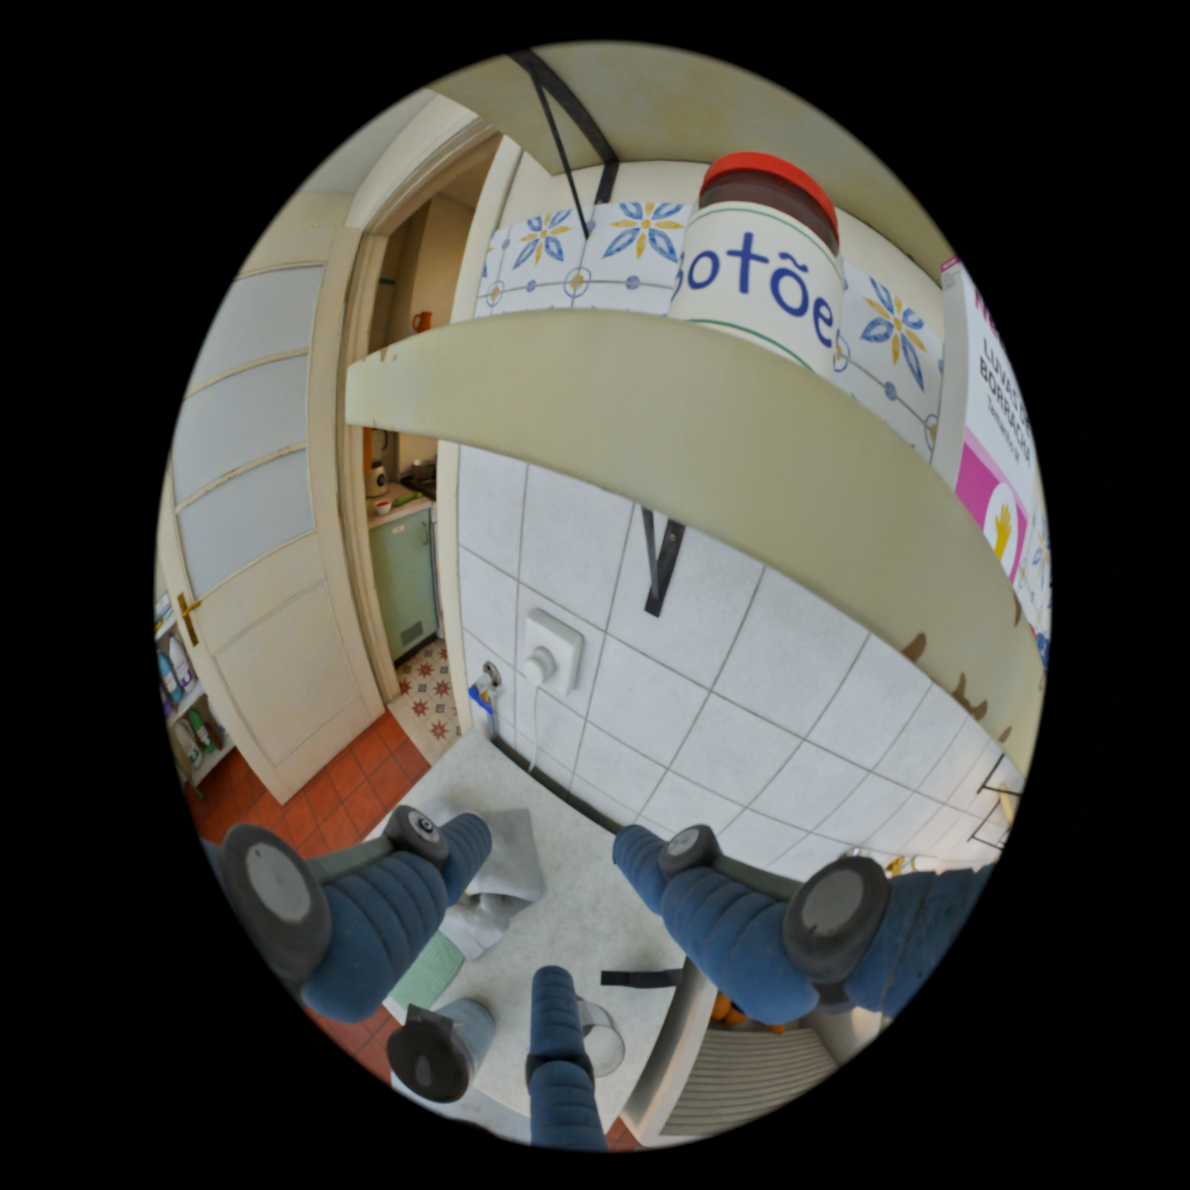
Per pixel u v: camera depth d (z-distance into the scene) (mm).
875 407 142
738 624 277
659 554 288
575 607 367
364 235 326
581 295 228
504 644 465
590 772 479
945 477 62
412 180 211
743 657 285
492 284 258
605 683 387
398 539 1264
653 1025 186
